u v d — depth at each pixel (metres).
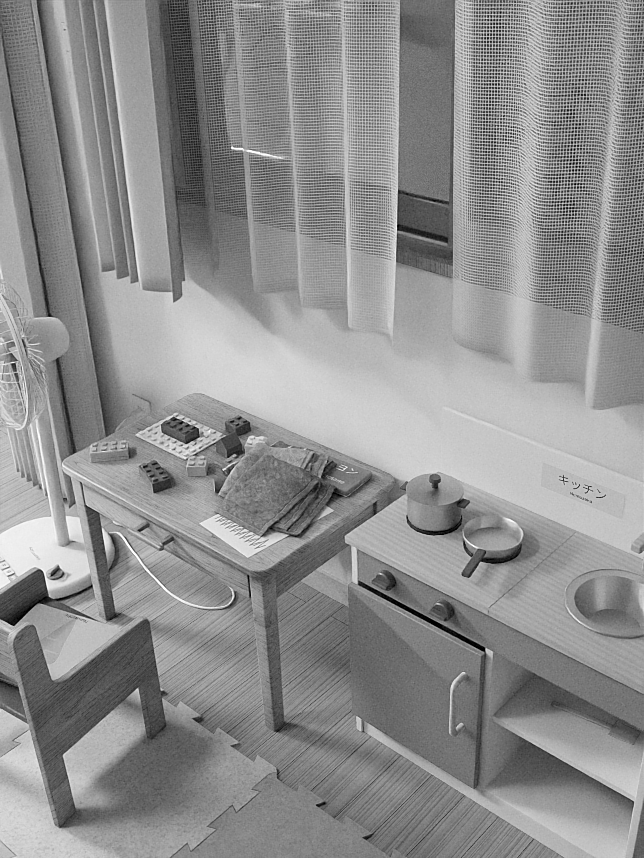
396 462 2.161
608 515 1.813
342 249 1.981
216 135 2.033
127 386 2.734
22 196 2.435
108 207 2.154
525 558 1.813
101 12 1.944
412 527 1.897
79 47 2.040
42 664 1.785
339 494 2.106
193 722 2.155
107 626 2.068
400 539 1.873
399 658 1.912
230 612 2.457
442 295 1.901
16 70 2.352
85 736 2.132
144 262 2.145
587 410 1.788
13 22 2.343
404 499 1.978
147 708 2.077
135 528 2.109
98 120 2.067
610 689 1.606
